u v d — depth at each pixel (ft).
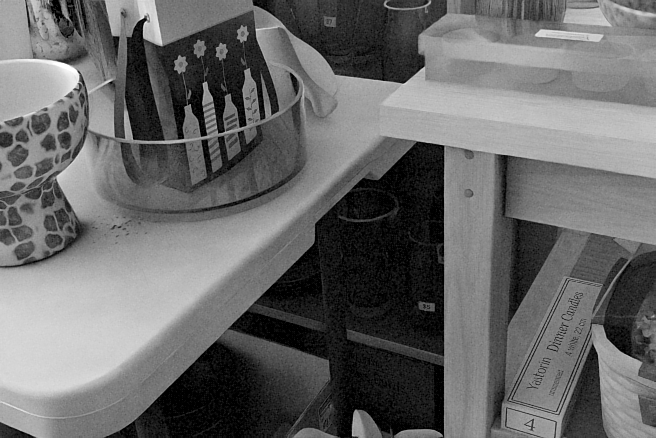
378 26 4.638
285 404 4.483
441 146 4.805
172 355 2.070
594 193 2.178
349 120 3.049
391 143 2.998
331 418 3.787
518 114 2.096
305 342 4.977
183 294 2.158
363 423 2.795
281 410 4.524
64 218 2.397
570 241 3.639
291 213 2.486
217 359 4.535
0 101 2.501
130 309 2.117
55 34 3.740
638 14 2.231
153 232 2.446
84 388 1.874
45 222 2.339
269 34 2.765
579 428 2.683
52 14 3.695
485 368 2.556
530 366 2.789
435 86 2.299
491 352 2.541
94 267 2.303
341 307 3.463
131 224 2.497
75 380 1.892
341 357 3.582
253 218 2.475
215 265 2.267
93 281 2.242
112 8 2.411
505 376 2.921
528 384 2.714
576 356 2.815
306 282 4.787
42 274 2.291
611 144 1.955
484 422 2.665
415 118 2.182
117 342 2.002
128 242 2.407
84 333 2.043
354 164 2.767
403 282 4.895
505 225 2.403
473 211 2.309
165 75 2.388
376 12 4.603
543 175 2.226
